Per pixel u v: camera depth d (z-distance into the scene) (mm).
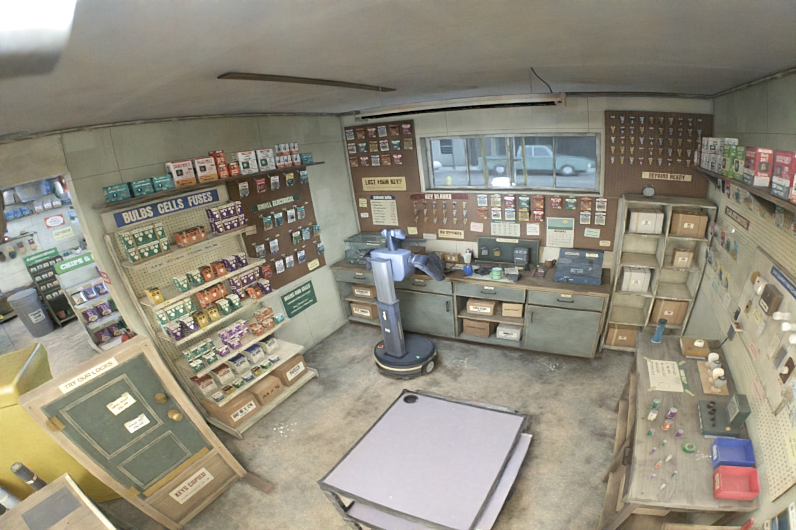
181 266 2351
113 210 1848
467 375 3131
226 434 2484
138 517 1588
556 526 1575
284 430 2548
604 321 3373
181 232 2137
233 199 2675
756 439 1086
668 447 1232
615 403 2536
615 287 2878
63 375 1176
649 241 2897
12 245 4773
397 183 3708
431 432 1370
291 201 3228
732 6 539
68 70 701
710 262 2139
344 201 3934
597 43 1105
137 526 1511
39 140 1380
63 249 5741
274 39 919
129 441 1372
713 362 1600
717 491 914
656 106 2384
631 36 967
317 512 1798
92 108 1246
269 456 2272
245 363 2703
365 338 3884
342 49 1145
